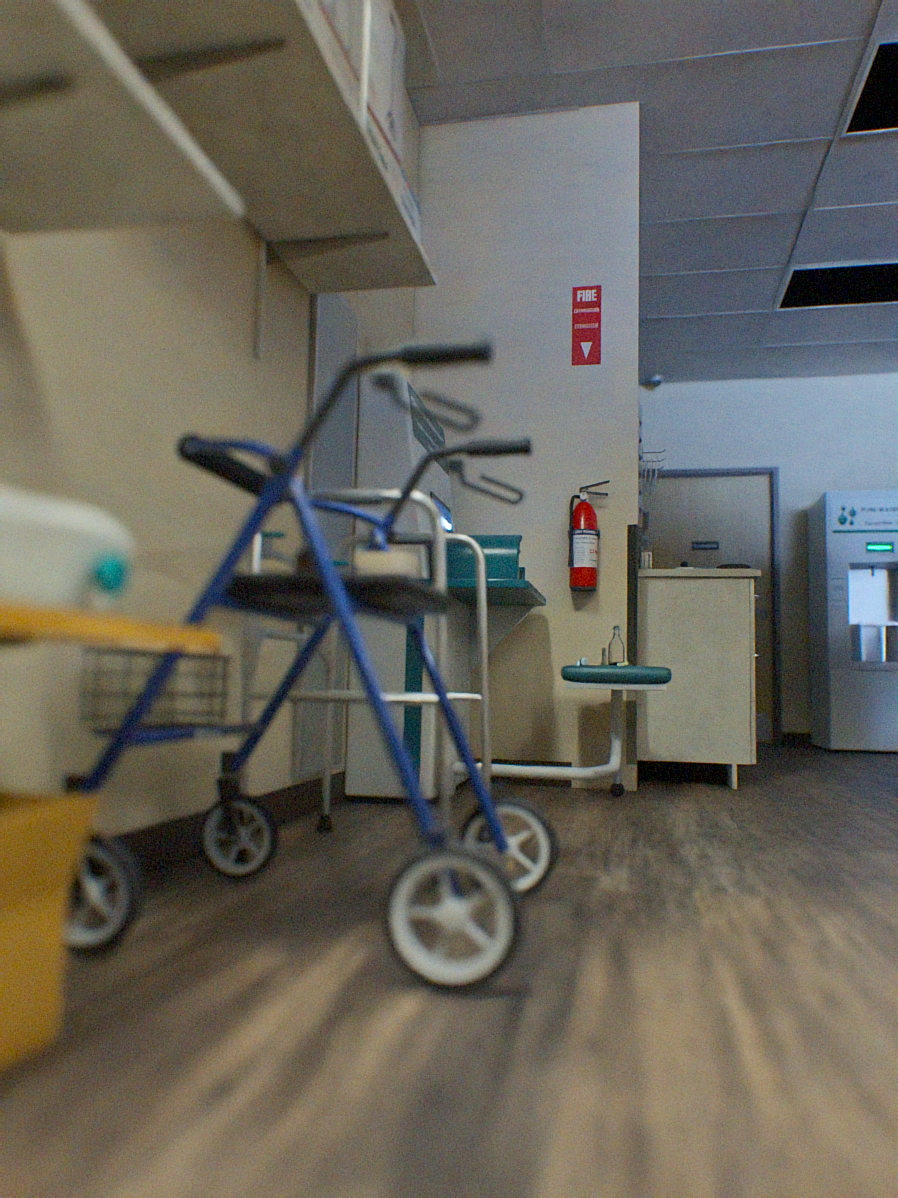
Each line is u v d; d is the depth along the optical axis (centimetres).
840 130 383.9
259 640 192.0
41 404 141.4
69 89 95.1
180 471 184.8
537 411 364.1
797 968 125.4
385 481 297.1
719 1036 100.0
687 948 133.8
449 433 370.8
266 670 228.5
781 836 240.6
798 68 347.3
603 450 356.9
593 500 355.6
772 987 117.0
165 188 116.6
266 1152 73.0
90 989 110.0
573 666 285.1
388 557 148.6
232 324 208.4
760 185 428.2
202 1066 88.9
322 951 127.8
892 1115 82.2
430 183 384.4
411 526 293.6
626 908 157.3
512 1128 78.0
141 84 98.3
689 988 115.8
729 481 694.1
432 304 378.4
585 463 357.8
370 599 133.1
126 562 94.9
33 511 86.7
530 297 369.8
